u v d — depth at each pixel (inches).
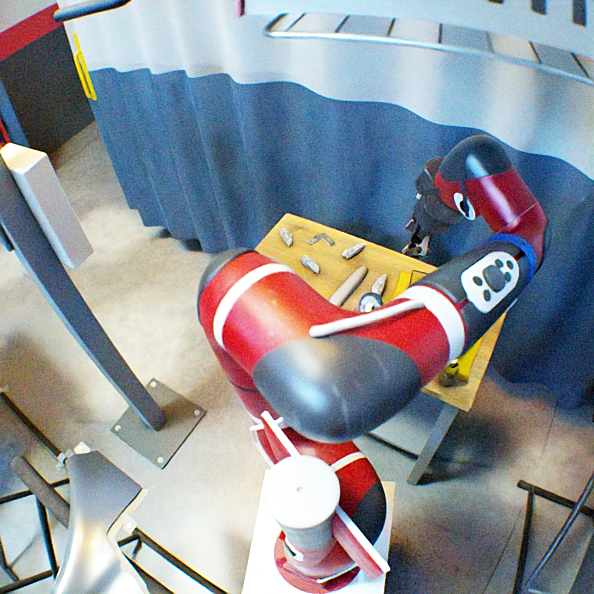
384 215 59.06
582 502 38.16
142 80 63.13
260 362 15.30
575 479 58.34
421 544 56.82
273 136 58.05
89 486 35.65
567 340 54.74
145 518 62.67
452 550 55.46
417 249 31.23
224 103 59.17
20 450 70.63
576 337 53.26
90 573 29.25
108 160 126.94
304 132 56.01
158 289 91.60
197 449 69.69
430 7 10.40
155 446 69.92
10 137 108.06
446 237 54.68
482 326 17.49
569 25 9.15
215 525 61.64
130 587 29.32
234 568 57.24
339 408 13.85
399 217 57.49
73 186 120.80
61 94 129.39
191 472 67.27
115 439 71.55
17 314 91.65
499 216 22.84
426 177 27.46
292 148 59.44
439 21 10.52
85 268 98.08
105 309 89.72
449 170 24.20
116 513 33.99
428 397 62.32
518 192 22.15
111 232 104.86
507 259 19.02
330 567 27.69
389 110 46.55
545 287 49.40
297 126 56.13
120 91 68.31
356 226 61.42
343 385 13.87
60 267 43.15
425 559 55.28
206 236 85.11
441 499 60.69
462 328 16.69
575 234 41.47
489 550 54.38
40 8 103.85
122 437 71.23
